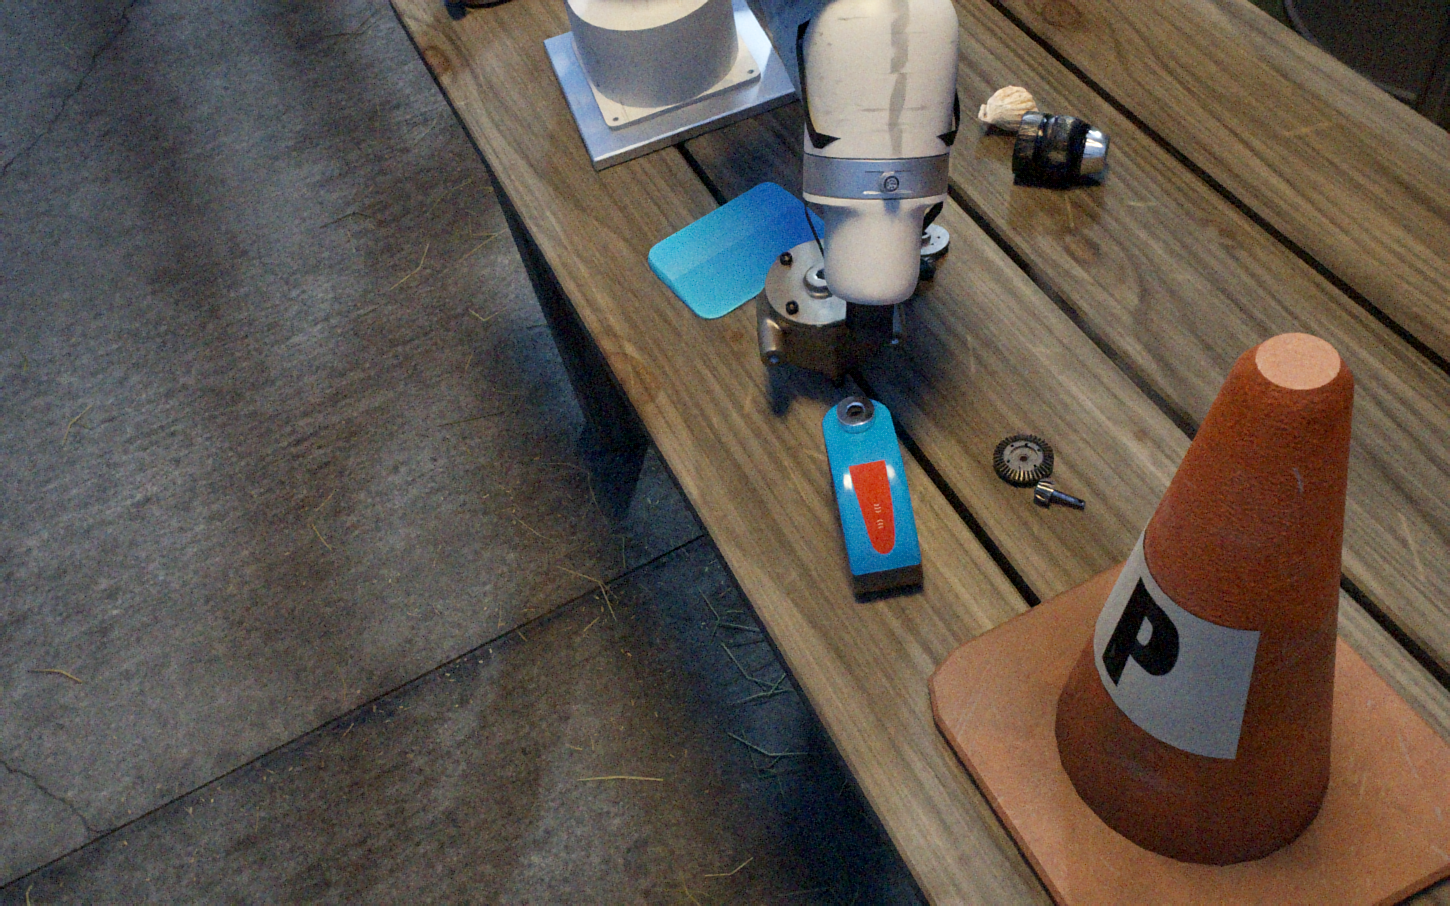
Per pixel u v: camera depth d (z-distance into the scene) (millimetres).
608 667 1451
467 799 1384
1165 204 883
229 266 1984
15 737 1532
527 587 1535
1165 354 807
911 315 863
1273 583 472
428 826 1374
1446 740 640
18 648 1610
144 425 1807
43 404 1864
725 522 786
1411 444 741
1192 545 479
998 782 649
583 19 980
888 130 648
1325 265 831
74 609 1632
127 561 1664
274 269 1963
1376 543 708
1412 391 762
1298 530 453
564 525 1581
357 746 1446
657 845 1317
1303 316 807
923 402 817
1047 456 765
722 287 903
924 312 862
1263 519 451
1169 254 856
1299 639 499
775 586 753
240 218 2050
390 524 1629
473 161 2043
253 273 1965
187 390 1835
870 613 732
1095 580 707
